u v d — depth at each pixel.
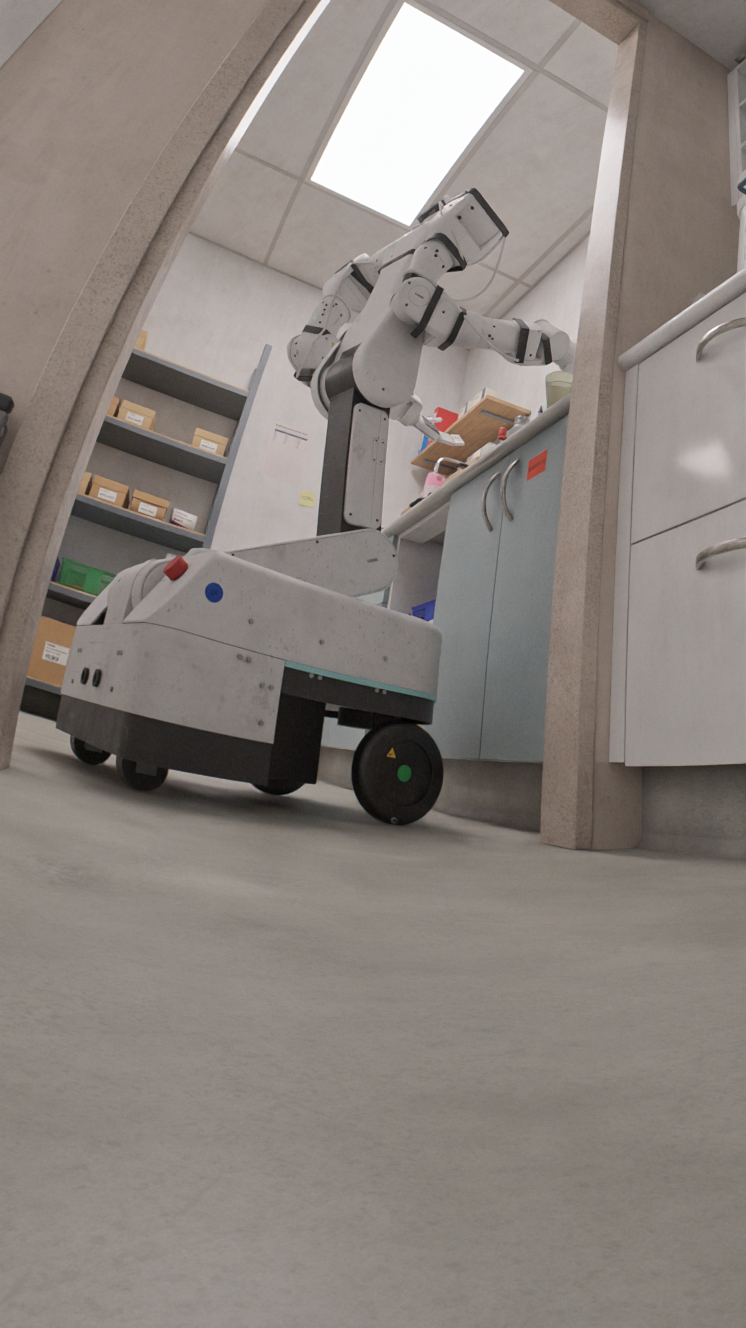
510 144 2.952
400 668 1.121
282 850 0.547
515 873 0.631
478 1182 0.095
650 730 0.966
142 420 2.519
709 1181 0.105
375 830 0.879
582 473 1.263
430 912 0.400
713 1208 0.093
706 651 0.946
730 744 0.847
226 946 0.230
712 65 2.225
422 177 3.070
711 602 0.977
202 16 1.027
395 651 1.126
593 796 0.961
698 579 1.016
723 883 0.615
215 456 2.679
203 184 0.933
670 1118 0.139
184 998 0.157
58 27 0.817
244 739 0.831
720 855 0.841
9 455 0.606
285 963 0.230
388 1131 0.111
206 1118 0.090
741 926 0.416
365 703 1.037
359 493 1.385
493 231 1.702
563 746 1.008
